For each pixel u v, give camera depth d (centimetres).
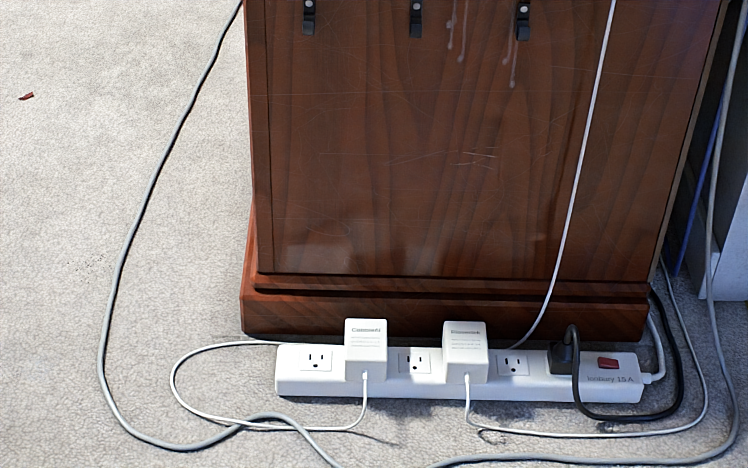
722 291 130.2
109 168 146.5
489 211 115.1
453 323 118.0
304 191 113.4
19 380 119.1
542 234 117.1
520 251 118.7
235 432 114.7
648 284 121.7
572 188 113.0
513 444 114.6
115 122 154.2
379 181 112.5
